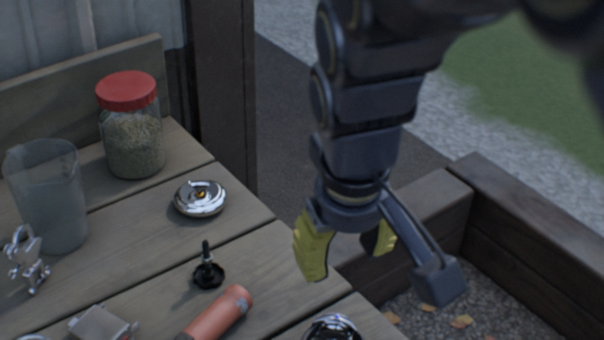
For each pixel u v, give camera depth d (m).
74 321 0.687
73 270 0.769
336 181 0.404
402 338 0.702
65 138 0.932
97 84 0.853
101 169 0.921
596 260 1.606
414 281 0.379
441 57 0.294
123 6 0.923
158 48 0.949
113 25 0.931
